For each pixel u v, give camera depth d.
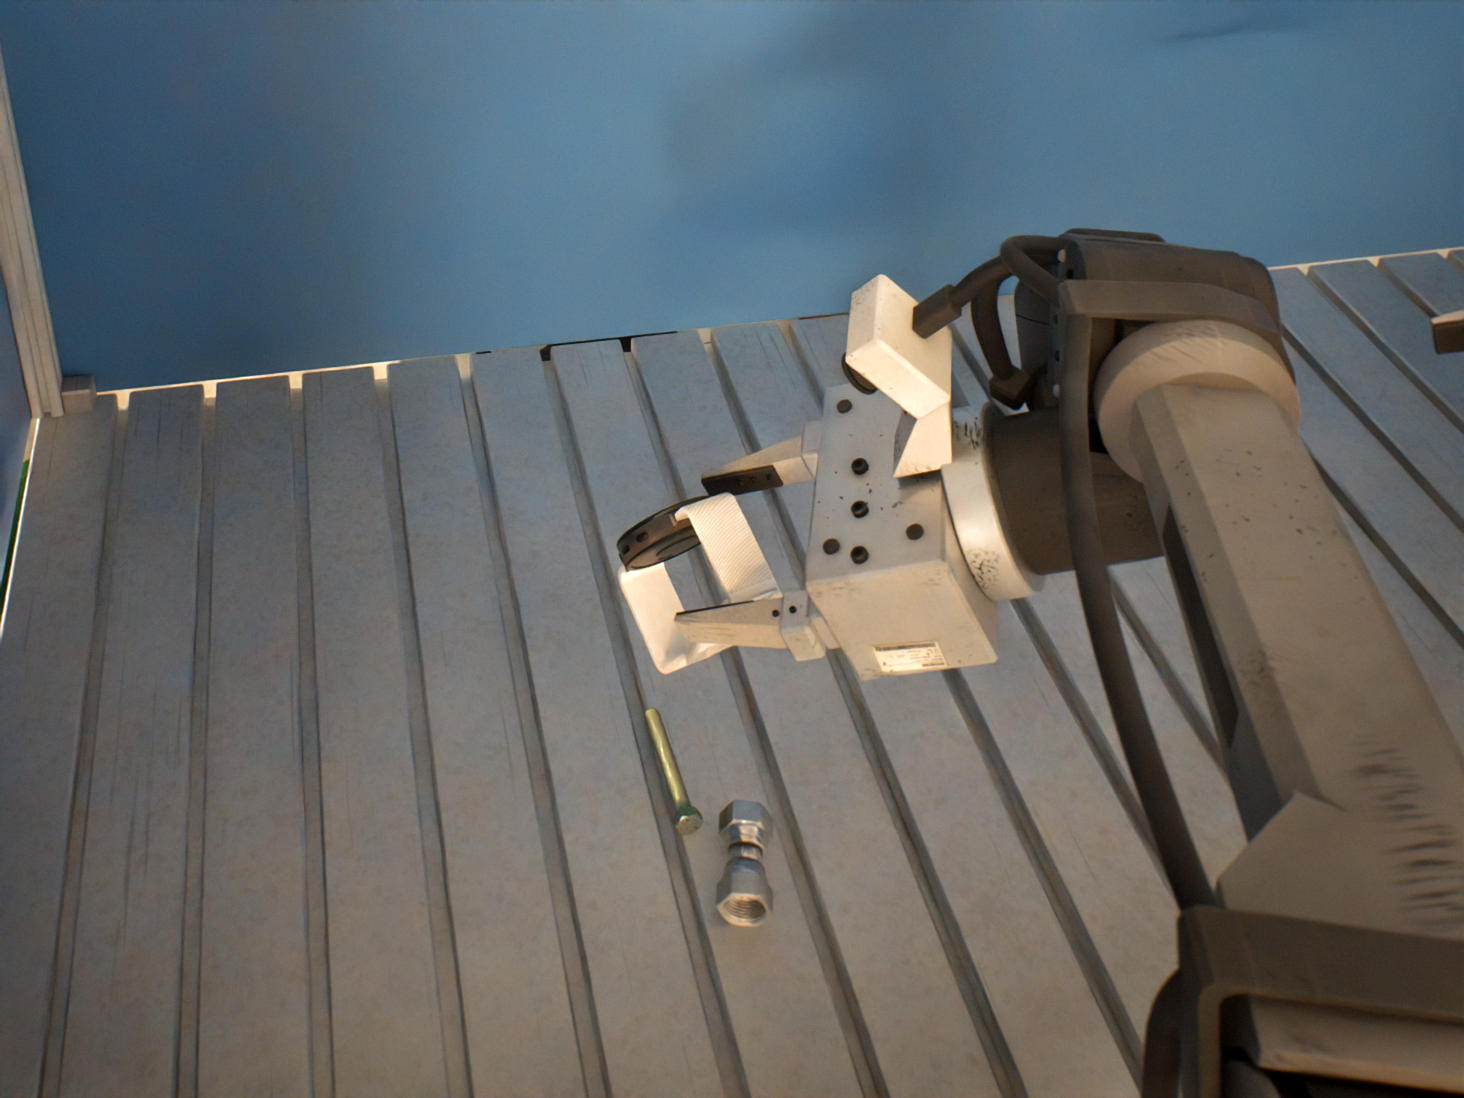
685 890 0.754
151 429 1.023
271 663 0.858
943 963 0.709
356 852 0.759
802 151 1.055
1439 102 1.124
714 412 1.034
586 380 1.063
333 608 0.891
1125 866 0.750
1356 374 1.064
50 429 1.023
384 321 1.065
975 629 0.546
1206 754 0.804
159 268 1.017
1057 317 0.491
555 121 1.014
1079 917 0.728
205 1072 0.670
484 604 0.893
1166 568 0.914
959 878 0.745
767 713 0.827
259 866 0.753
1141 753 0.324
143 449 1.006
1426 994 0.279
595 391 1.053
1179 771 0.795
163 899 0.738
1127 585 0.903
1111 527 0.537
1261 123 1.107
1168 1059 0.322
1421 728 0.338
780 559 0.922
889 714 0.826
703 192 1.058
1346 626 0.366
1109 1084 0.663
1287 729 0.339
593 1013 0.692
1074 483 0.400
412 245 1.040
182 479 0.982
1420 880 0.303
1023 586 0.553
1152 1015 0.313
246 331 1.050
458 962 0.711
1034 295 0.603
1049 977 0.703
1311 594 0.376
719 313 1.107
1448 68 1.111
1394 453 1.007
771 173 1.059
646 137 1.030
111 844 0.763
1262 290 0.490
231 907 0.735
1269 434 0.437
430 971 0.707
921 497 0.561
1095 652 0.353
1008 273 0.527
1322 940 0.287
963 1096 0.659
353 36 0.963
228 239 1.015
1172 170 1.113
